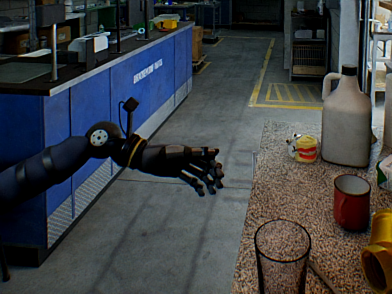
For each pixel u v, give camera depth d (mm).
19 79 1768
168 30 3311
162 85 3143
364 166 1013
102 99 2150
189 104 3865
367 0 3637
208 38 7826
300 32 4755
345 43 3775
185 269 1714
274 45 7193
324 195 886
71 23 4868
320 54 4855
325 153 1043
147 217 2071
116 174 2448
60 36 4428
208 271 1705
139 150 694
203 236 1930
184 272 1696
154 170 712
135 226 1996
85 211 2086
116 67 2311
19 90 1644
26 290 1585
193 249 1838
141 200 2224
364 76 3695
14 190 630
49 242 1702
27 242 1702
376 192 903
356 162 1009
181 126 3306
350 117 1005
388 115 1146
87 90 1989
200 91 4297
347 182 837
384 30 3913
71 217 1870
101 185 2160
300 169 1002
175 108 3660
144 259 1768
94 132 692
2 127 1670
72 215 1875
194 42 5250
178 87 3589
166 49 3218
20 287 1599
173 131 3199
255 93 4264
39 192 656
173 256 1790
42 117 1648
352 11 3744
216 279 1661
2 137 1673
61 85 1710
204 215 2098
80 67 2018
